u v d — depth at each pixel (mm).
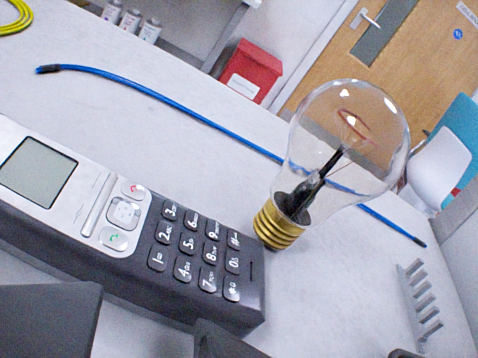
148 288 123
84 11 319
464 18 1942
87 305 68
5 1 254
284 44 2225
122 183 148
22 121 173
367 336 196
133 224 134
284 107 2458
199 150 245
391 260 280
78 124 197
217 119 292
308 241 236
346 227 278
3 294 51
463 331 263
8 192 111
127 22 1882
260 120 337
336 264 234
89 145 190
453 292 306
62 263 118
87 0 2148
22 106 180
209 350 81
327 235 254
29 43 228
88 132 197
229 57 2308
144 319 135
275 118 361
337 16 2073
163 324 138
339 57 2230
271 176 272
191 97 297
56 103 199
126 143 209
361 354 183
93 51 268
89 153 186
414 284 254
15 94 183
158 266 126
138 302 128
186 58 2179
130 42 317
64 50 246
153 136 228
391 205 369
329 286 213
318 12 2088
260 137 310
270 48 2249
